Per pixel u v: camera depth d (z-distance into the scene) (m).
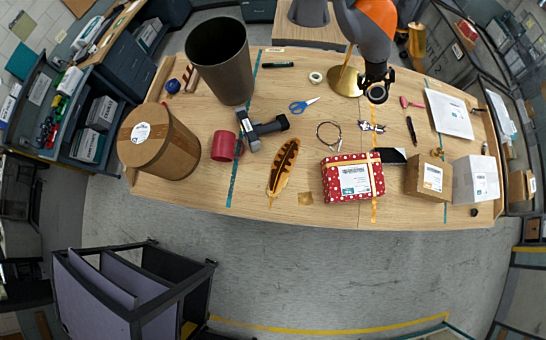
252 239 1.456
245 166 0.691
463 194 0.505
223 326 1.298
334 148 0.676
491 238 1.118
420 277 1.212
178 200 0.688
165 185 0.706
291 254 1.403
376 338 1.123
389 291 1.231
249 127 0.642
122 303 0.511
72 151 1.280
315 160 0.673
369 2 0.294
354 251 1.356
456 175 0.554
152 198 0.700
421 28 0.323
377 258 1.318
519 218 1.030
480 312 0.884
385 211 0.607
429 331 0.954
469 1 1.420
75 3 0.747
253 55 0.807
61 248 1.597
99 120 1.410
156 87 0.776
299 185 0.659
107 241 1.557
